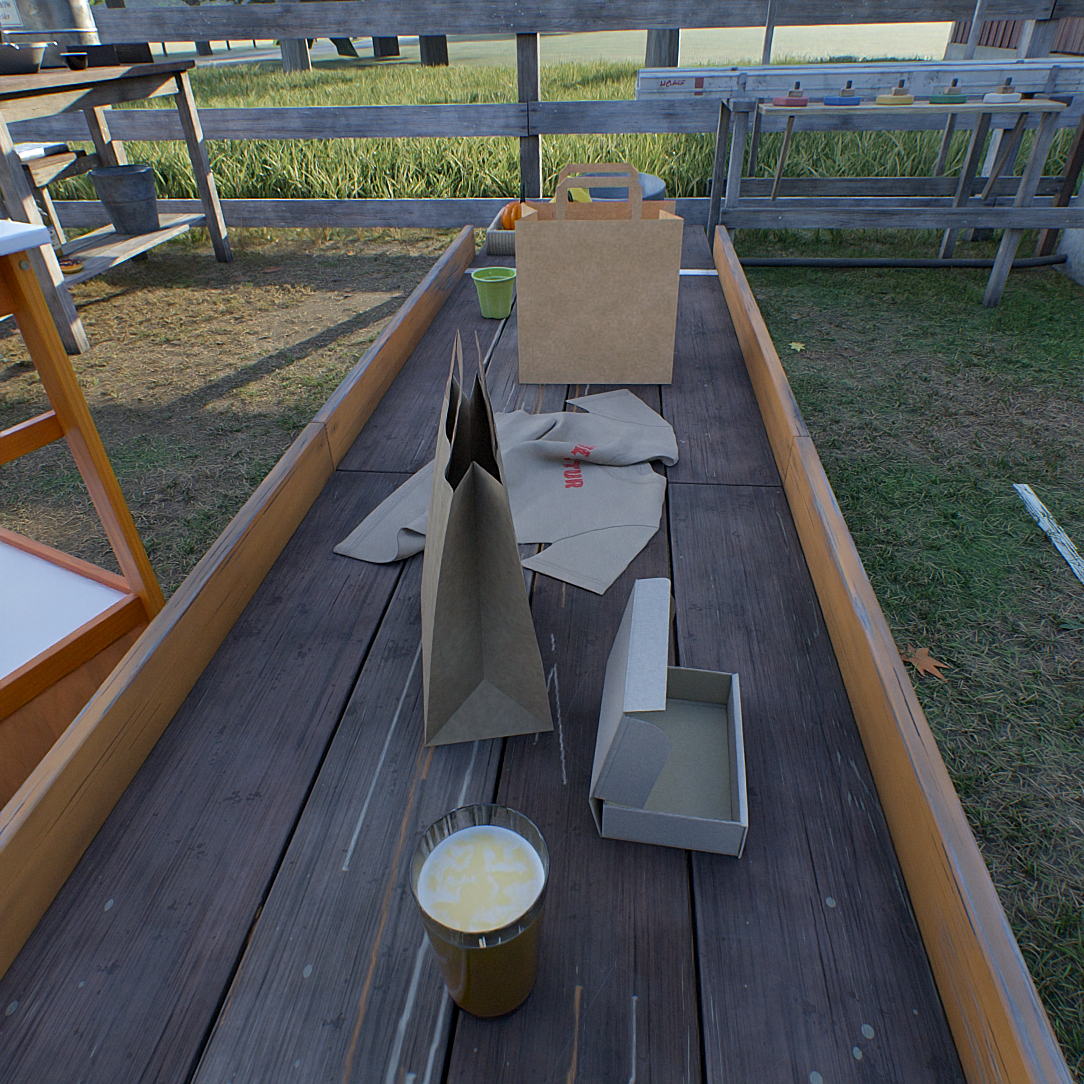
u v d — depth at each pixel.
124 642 0.945
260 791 0.622
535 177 3.804
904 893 0.538
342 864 0.566
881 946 0.508
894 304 3.004
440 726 0.653
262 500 0.856
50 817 0.544
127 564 0.911
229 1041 0.470
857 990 0.485
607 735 0.547
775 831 0.580
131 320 3.050
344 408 1.090
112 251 3.131
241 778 0.633
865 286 3.164
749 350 1.311
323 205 3.973
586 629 0.775
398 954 0.511
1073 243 3.222
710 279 1.766
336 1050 0.464
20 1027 0.479
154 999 0.491
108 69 2.811
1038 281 3.143
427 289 1.522
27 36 2.901
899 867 0.554
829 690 0.698
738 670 0.722
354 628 0.785
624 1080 0.448
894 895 0.537
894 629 1.446
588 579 0.839
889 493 1.829
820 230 3.906
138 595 0.941
